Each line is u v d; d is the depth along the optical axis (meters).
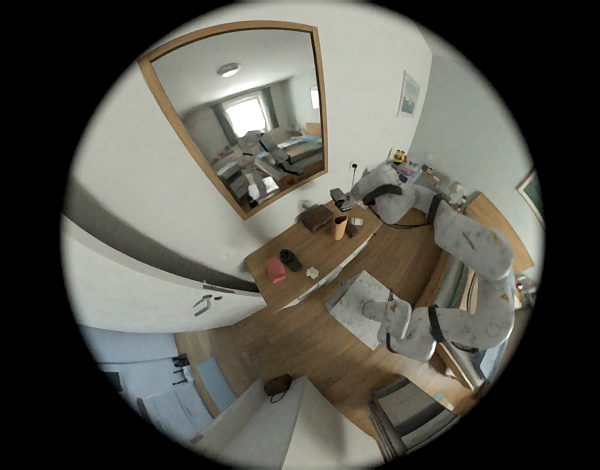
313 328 1.093
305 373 0.810
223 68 0.101
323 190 0.809
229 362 0.897
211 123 0.213
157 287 0.213
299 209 0.801
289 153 0.459
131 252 0.216
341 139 0.556
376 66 0.209
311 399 0.473
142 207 0.202
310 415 0.302
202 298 0.414
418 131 0.925
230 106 0.206
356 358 0.823
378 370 0.677
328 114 0.400
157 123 0.106
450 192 0.947
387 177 0.215
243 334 1.116
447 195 1.013
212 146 0.266
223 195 0.406
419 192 0.211
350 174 0.859
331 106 0.371
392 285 1.162
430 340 0.129
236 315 0.922
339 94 0.330
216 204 0.427
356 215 0.832
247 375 0.807
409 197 0.220
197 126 0.192
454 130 0.469
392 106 0.490
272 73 0.175
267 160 0.428
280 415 0.292
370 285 0.581
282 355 0.954
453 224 0.113
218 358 0.917
